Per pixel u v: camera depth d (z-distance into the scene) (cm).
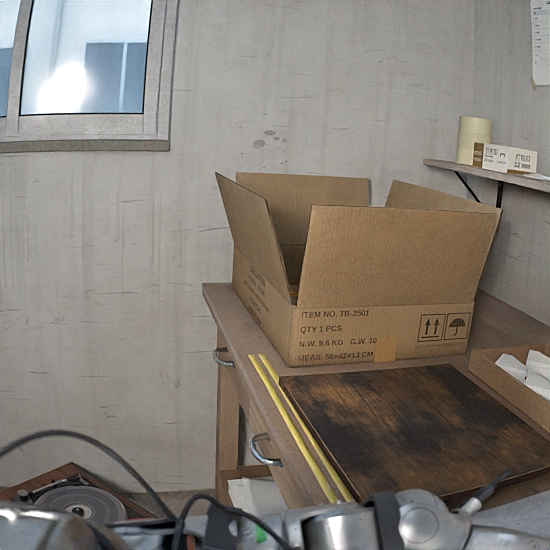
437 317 120.5
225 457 178.7
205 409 190.2
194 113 164.3
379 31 170.5
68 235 164.4
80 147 157.4
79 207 163.1
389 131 180.3
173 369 183.7
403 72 176.1
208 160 169.0
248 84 165.7
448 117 184.0
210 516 35.0
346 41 169.0
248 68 164.4
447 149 187.0
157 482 193.4
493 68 170.4
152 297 175.8
